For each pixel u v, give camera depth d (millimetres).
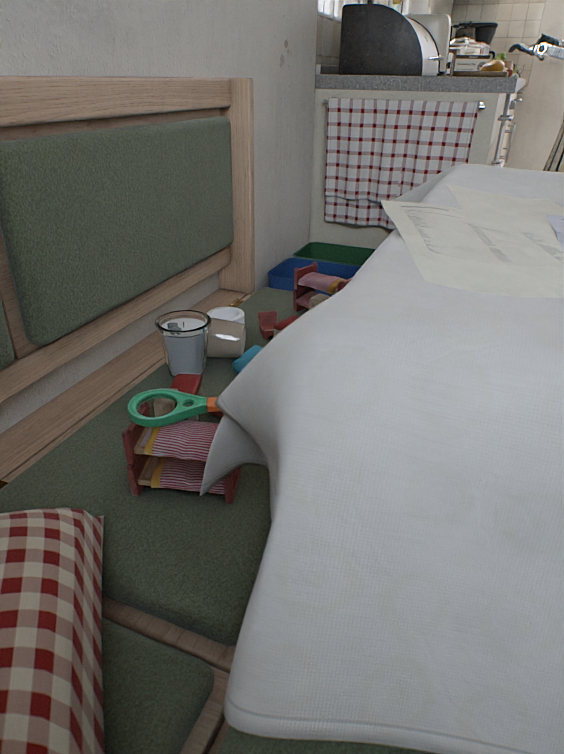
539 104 3966
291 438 320
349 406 316
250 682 314
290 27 1462
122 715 418
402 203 655
